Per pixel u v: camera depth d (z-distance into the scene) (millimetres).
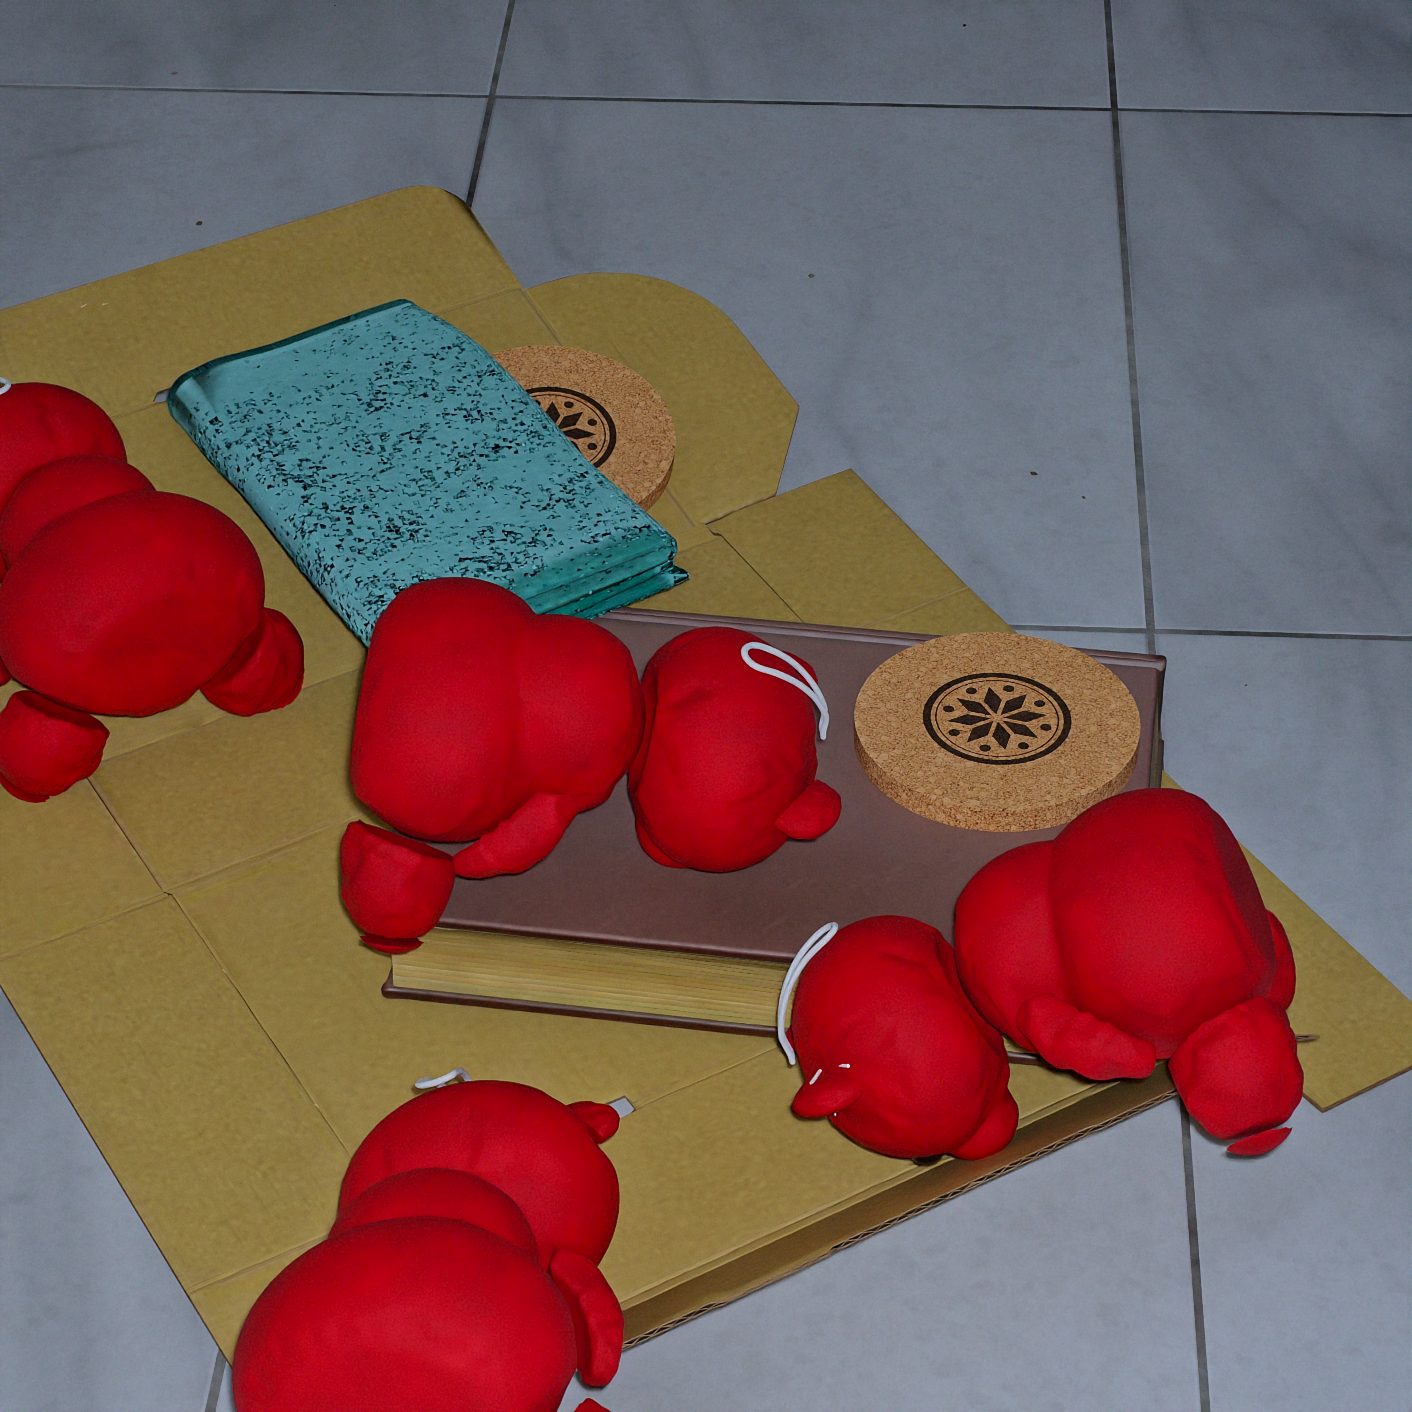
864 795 1155
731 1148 1087
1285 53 1643
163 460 1335
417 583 1102
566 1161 990
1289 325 1459
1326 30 1660
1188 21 1668
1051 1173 1082
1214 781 1228
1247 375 1430
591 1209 994
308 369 1336
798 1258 988
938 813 1141
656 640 1226
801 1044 1035
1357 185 1547
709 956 1099
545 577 1215
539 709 1063
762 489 1354
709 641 1089
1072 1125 1038
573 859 1129
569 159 1573
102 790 1225
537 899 1113
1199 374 1431
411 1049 1124
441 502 1257
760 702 1072
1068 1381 1017
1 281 1497
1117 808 1017
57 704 1218
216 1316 1036
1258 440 1393
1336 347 1445
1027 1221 1066
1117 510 1357
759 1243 1054
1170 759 1238
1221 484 1370
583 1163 994
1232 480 1372
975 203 1539
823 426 1404
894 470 1380
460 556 1228
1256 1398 1012
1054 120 1595
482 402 1309
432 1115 995
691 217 1532
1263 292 1479
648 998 1119
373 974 1152
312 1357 905
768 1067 1116
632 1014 1121
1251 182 1550
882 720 1171
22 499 1202
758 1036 1127
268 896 1183
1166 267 1495
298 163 1572
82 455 1216
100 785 1227
